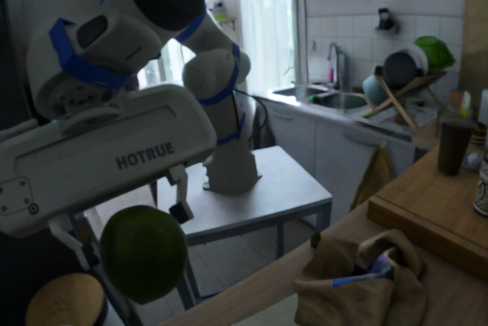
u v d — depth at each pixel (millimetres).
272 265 496
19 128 190
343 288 361
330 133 1456
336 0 1721
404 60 1047
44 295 761
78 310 719
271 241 1830
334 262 438
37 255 825
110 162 203
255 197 745
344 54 1834
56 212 175
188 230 639
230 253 1759
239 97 3229
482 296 342
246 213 683
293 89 2087
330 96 1795
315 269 445
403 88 1078
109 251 170
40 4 196
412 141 986
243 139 735
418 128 1114
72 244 178
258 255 1721
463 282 380
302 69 2223
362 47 1691
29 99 685
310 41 2041
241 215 678
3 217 155
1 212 155
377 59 1629
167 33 288
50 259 859
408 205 528
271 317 394
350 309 334
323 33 1920
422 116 1270
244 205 716
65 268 904
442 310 345
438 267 425
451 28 1160
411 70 1036
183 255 191
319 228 761
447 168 599
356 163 1364
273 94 1981
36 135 184
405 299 366
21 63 638
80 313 709
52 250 857
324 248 444
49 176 180
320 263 442
